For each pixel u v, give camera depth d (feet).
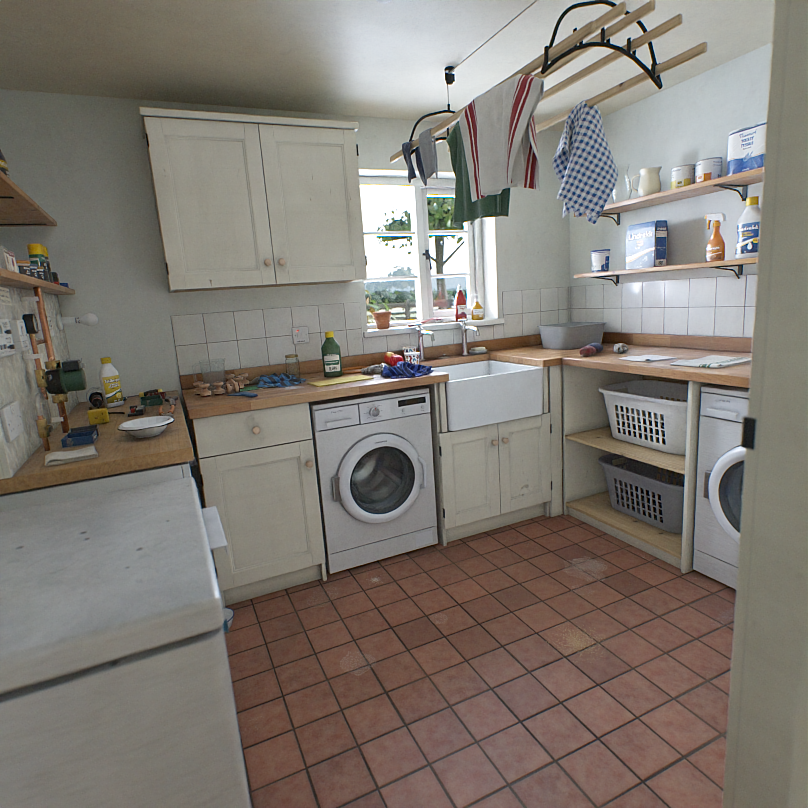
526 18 6.320
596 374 9.732
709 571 7.476
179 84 7.461
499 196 6.794
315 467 7.799
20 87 7.197
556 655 6.202
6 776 2.465
